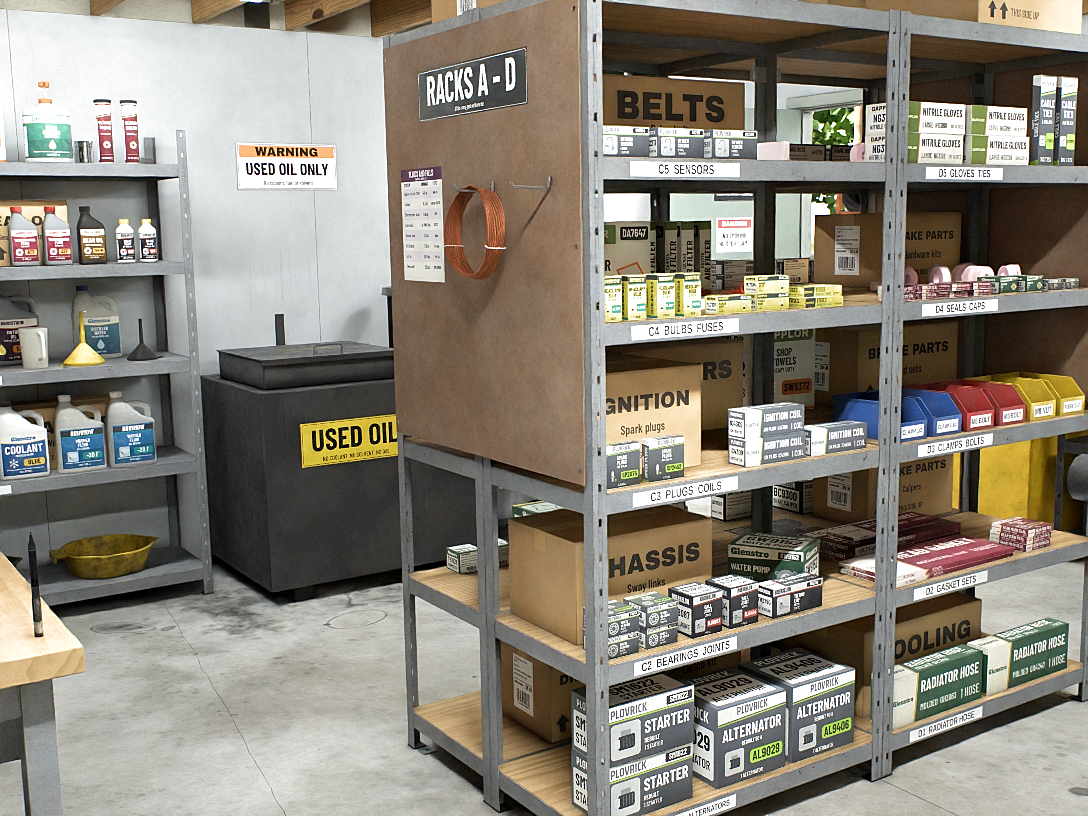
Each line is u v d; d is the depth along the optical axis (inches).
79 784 127.45
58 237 176.38
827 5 109.06
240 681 155.84
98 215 194.56
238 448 191.67
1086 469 28.60
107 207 195.18
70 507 197.39
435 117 115.90
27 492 177.04
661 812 110.08
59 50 188.58
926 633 134.55
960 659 132.06
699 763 116.14
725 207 254.31
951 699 131.97
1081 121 138.95
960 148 122.94
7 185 186.72
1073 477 28.82
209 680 156.38
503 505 225.03
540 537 112.37
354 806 121.52
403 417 127.89
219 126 203.56
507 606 120.65
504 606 120.67
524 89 102.68
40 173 173.05
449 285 116.86
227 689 153.20
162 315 201.81
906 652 132.99
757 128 129.60
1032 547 137.40
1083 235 140.11
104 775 129.47
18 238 173.26
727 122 128.28
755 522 136.13
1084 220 139.83
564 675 125.03
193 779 128.15
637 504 103.60
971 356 153.58
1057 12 130.13
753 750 116.27
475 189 107.64
